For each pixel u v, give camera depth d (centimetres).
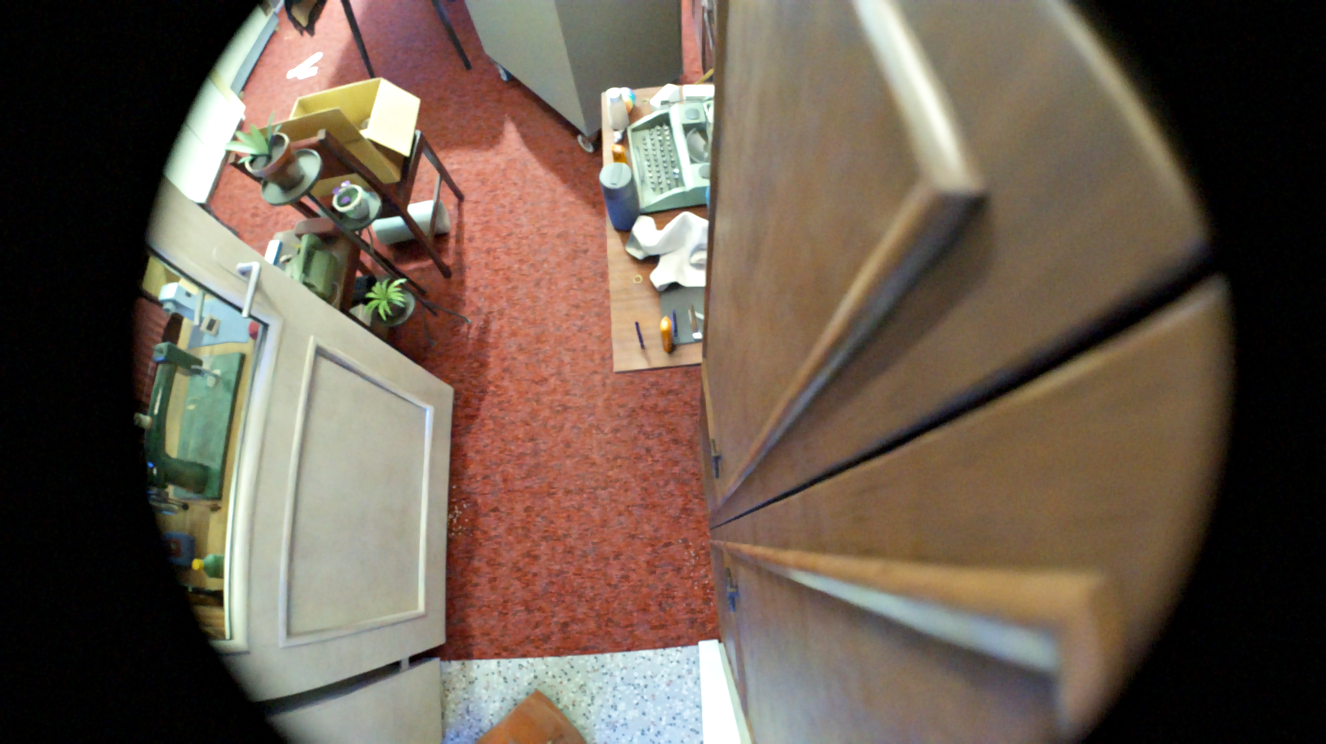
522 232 213.7
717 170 44.6
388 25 275.5
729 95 33.6
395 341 196.0
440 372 190.7
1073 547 6.5
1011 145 7.1
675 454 177.6
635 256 119.5
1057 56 5.8
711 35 192.3
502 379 189.2
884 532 14.0
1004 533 8.3
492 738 121.5
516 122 238.2
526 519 170.2
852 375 15.6
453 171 227.8
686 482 173.9
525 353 192.9
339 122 137.5
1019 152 7.0
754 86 25.3
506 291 203.2
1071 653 5.8
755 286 31.4
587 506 171.5
